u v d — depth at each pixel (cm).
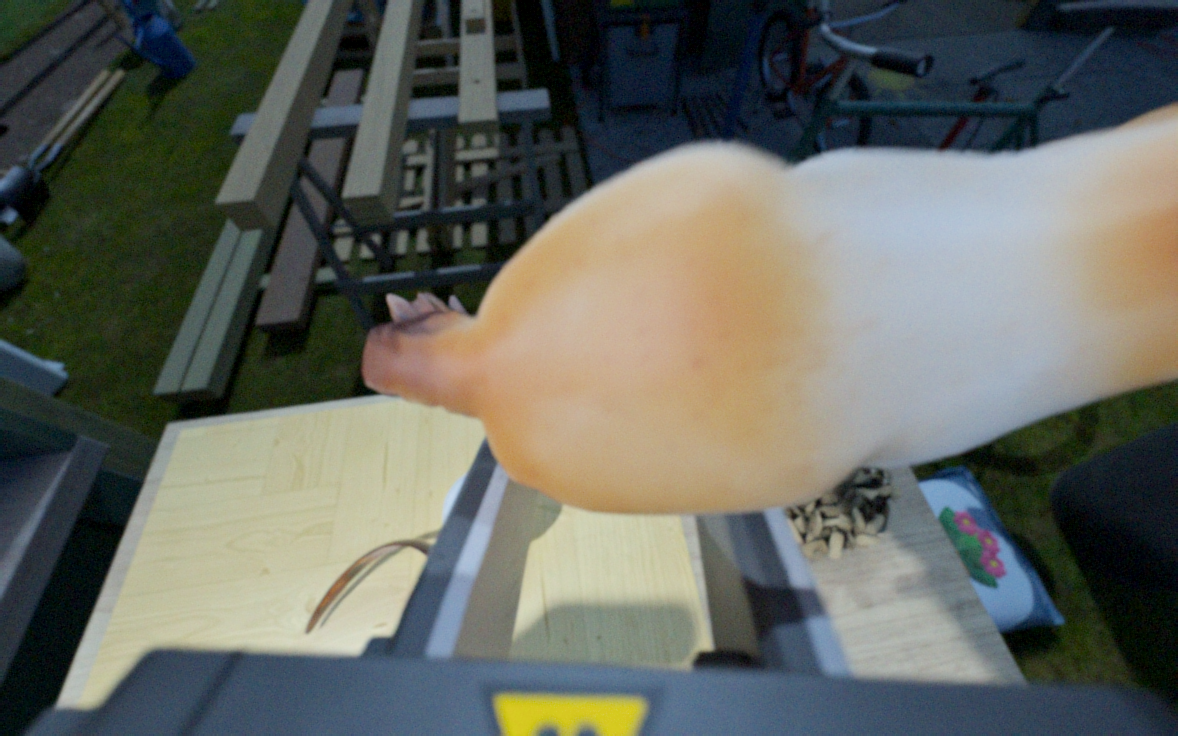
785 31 265.0
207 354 144.9
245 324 160.0
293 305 159.7
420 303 14.1
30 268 179.8
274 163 91.7
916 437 5.3
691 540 42.6
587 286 5.2
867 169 5.6
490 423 6.3
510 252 184.6
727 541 6.8
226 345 149.7
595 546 42.3
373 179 86.4
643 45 209.9
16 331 164.7
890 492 40.7
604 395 5.1
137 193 206.6
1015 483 133.4
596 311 5.1
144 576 41.0
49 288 176.1
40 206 202.4
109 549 53.8
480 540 6.4
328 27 126.0
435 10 281.2
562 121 237.3
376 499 44.7
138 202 203.6
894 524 43.3
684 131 232.3
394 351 7.1
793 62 216.2
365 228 157.6
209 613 39.4
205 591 40.4
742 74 144.8
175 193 205.9
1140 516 106.2
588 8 247.1
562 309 5.4
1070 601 116.5
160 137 231.0
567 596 40.0
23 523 43.7
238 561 41.7
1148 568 109.5
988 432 5.7
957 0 317.6
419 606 5.5
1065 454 138.3
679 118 238.8
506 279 6.3
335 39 129.6
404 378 6.8
